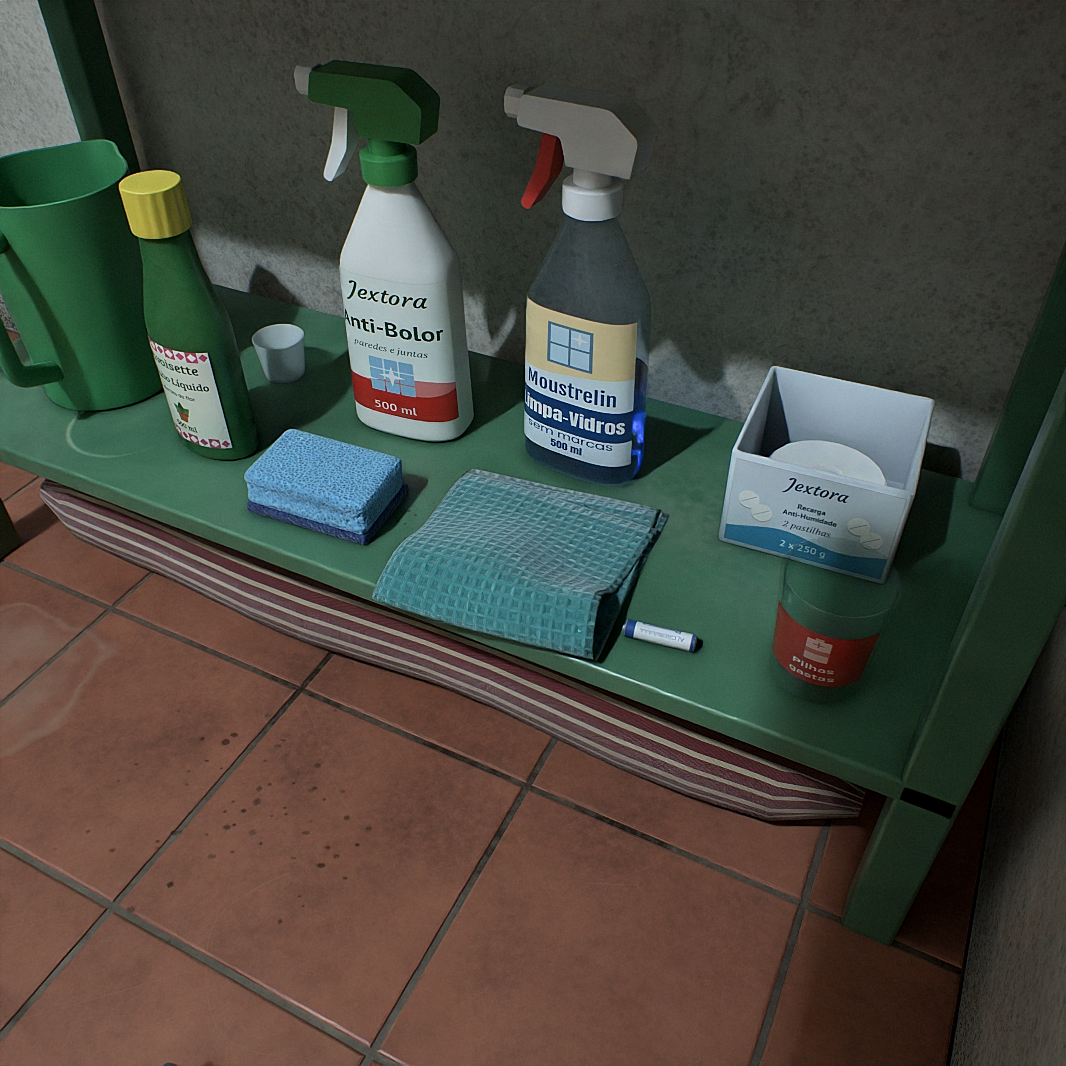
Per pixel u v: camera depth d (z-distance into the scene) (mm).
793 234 670
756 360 742
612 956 595
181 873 639
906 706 540
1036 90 555
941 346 670
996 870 593
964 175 599
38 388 791
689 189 685
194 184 899
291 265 905
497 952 598
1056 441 357
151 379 772
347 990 581
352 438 736
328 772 698
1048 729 575
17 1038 561
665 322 759
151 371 769
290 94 790
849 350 703
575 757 706
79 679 764
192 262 628
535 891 628
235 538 656
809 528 609
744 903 621
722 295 722
